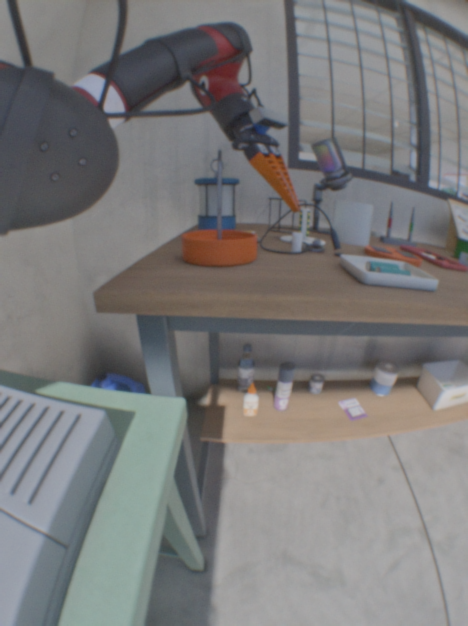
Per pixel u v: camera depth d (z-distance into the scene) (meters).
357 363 1.119
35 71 0.062
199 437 1.051
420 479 0.746
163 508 0.158
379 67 1.445
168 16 0.485
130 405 0.237
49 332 0.808
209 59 0.252
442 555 0.414
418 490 0.703
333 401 0.971
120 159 0.781
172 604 0.415
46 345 0.790
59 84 0.081
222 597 0.450
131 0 0.415
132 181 0.820
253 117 0.350
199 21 0.504
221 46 0.241
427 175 0.732
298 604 0.412
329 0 0.688
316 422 0.877
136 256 0.951
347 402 0.958
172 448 0.198
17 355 0.636
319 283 0.267
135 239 0.921
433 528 0.530
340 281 0.277
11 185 0.084
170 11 0.471
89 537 0.114
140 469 0.173
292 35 0.522
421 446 0.898
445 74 1.044
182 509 0.326
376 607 0.335
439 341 1.043
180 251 0.404
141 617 0.077
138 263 0.339
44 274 0.763
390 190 0.771
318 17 0.921
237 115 0.376
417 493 0.692
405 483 0.750
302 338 1.073
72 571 0.087
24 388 0.239
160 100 0.677
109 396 0.246
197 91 0.382
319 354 1.105
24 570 0.054
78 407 0.170
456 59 0.423
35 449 0.124
